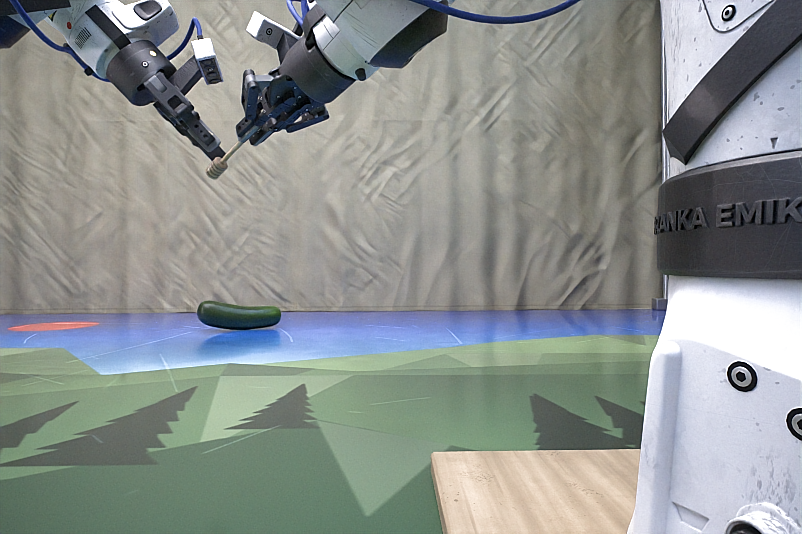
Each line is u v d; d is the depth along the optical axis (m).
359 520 0.256
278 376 0.579
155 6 0.683
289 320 1.134
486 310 1.332
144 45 0.681
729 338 0.154
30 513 0.265
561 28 1.352
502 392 0.502
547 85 1.352
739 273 0.156
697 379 0.160
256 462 0.330
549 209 1.351
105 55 0.670
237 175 1.342
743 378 0.147
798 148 0.148
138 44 0.677
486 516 0.231
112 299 1.333
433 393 0.500
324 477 0.307
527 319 1.122
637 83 1.360
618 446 0.355
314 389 0.519
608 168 1.356
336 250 1.339
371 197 1.342
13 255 1.333
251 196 1.342
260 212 1.337
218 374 0.591
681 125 0.177
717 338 0.156
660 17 1.359
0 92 1.334
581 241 1.352
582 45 1.357
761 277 0.151
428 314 1.242
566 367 0.617
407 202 1.345
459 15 0.464
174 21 0.722
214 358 0.690
